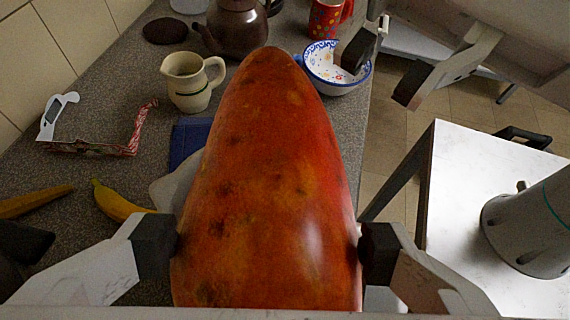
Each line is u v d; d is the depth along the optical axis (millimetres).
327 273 97
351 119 617
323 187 113
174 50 677
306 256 96
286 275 93
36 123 529
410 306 98
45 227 433
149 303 393
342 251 105
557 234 439
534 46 131
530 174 628
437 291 88
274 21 784
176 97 534
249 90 138
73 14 550
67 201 457
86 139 522
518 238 491
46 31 508
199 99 545
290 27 777
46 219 439
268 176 108
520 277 501
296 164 113
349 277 104
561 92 142
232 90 146
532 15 128
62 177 478
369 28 814
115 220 449
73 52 569
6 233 306
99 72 613
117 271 93
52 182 471
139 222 102
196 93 533
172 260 115
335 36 776
